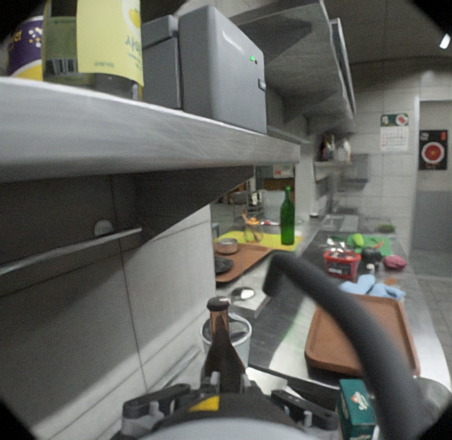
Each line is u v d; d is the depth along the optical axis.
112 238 0.356
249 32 0.605
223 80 0.239
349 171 2.908
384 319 0.798
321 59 0.780
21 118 0.072
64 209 0.350
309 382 0.608
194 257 0.643
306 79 0.978
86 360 0.385
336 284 0.055
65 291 0.355
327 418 0.130
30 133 0.076
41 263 0.323
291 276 0.071
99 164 0.108
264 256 1.110
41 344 0.322
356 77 2.756
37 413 0.305
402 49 2.276
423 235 3.816
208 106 0.237
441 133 3.401
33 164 0.078
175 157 0.141
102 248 0.410
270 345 0.757
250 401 0.098
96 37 0.122
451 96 2.323
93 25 0.120
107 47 0.126
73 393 0.362
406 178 2.734
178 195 0.415
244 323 0.462
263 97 0.333
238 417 0.082
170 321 0.572
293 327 0.838
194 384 0.493
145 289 0.500
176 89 0.250
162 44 0.247
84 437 0.371
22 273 0.301
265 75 0.926
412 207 2.760
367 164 2.798
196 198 0.399
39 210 0.319
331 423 0.128
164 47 0.247
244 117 0.284
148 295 0.508
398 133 2.676
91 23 0.119
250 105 0.297
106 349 0.421
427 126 3.484
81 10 0.116
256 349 0.743
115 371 0.437
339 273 1.200
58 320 0.345
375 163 2.864
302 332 0.808
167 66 0.250
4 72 0.117
